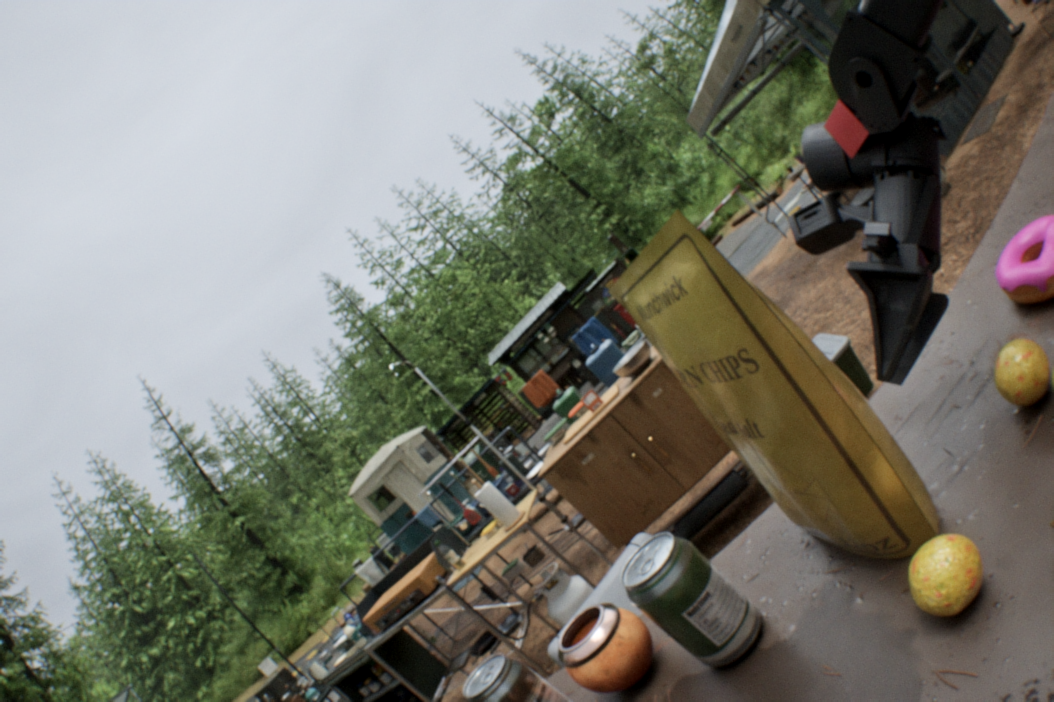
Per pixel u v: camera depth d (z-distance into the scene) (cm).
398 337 2397.4
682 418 203.4
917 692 15.4
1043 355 19.4
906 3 17.2
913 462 30.4
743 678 28.3
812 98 1381.1
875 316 26.7
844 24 21.6
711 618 30.1
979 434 24.9
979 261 37.4
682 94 2390.4
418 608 231.6
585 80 2558.5
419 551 280.5
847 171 30.2
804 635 27.1
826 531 29.6
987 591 16.0
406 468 625.4
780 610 31.6
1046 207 28.4
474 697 34.1
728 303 25.1
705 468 203.1
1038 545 14.4
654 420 205.4
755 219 1194.8
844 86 25.2
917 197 24.6
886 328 26.7
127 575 2183.8
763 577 37.0
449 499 615.1
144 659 1800.7
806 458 26.7
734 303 24.8
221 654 1820.4
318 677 286.8
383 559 704.3
